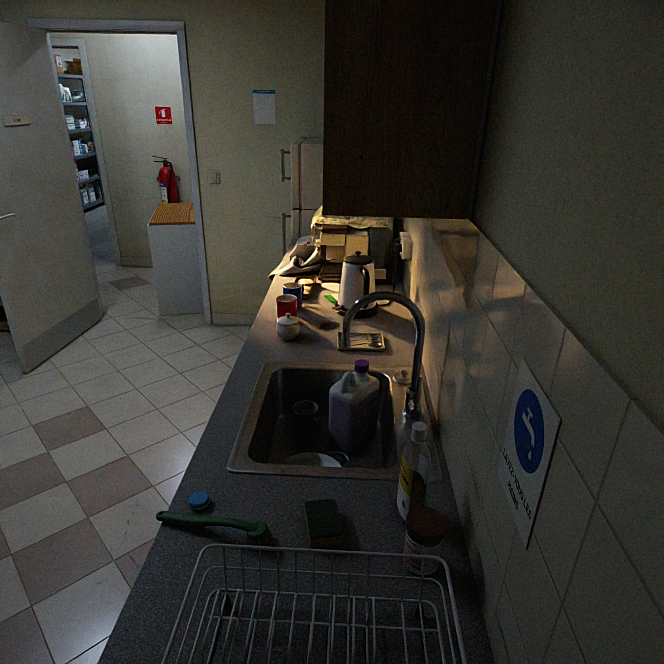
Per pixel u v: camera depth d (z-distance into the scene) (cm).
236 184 358.1
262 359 165.4
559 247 61.4
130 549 205.8
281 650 79.1
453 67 94.4
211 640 80.3
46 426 279.7
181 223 392.1
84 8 315.6
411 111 98.0
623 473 44.2
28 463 251.8
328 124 99.8
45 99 326.6
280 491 110.7
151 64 452.6
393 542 98.6
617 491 45.1
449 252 126.9
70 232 362.0
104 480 241.9
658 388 40.9
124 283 489.4
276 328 177.9
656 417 41.0
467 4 90.0
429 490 111.9
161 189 484.8
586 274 54.1
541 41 70.3
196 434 275.8
